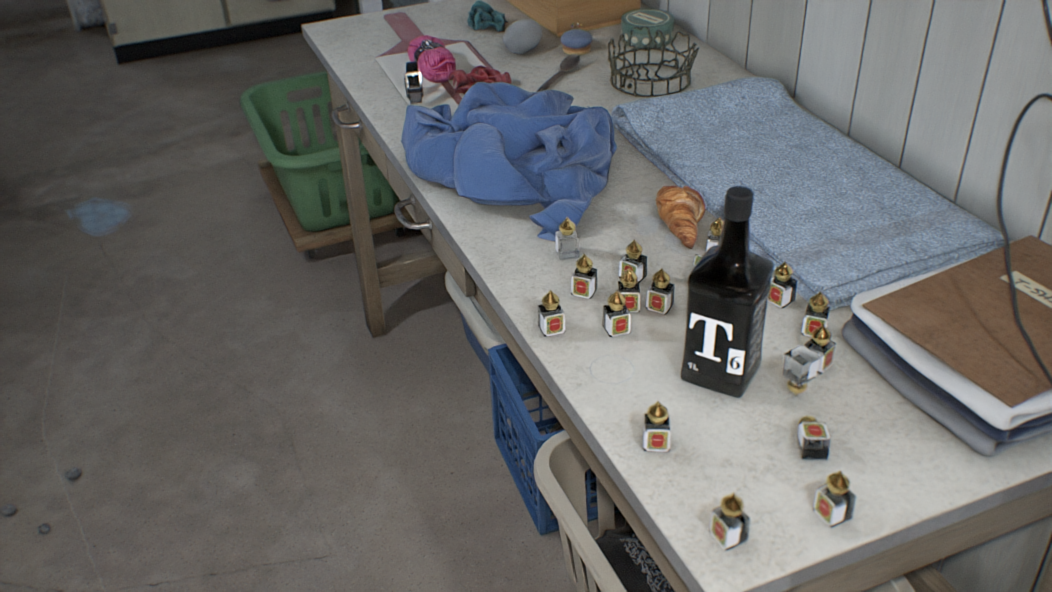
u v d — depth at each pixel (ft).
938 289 4.465
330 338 9.355
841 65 6.073
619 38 7.495
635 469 3.990
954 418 4.074
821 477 3.929
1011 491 3.889
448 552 7.310
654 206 5.577
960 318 4.296
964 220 5.234
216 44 14.983
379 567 7.223
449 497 7.734
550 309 4.626
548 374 4.488
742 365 4.201
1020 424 3.917
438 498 7.729
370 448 8.185
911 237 5.117
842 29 5.985
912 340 4.202
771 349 4.558
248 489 7.869
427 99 6.738
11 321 9.720
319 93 13.643
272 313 9.694
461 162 5.577
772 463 3.995
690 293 4.127
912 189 5.511
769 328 4.680
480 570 7.172
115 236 10.888
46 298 10.006
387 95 6.828
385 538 7.433
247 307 9.784
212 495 7.832
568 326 4.738
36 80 14.218
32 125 13.089
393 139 6.312
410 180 5.929
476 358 9.057
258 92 10.914
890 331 4.288
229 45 15.068
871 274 4.892
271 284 10.083
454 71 6.747
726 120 6.228
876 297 4.453
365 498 7.753
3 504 7.836
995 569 5.978
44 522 7.674
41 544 7.504
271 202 11.369
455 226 5.474
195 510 7.715
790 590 3.900
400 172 6.110
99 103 13.570
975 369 4.032
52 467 8.135
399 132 6.386
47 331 9.576
